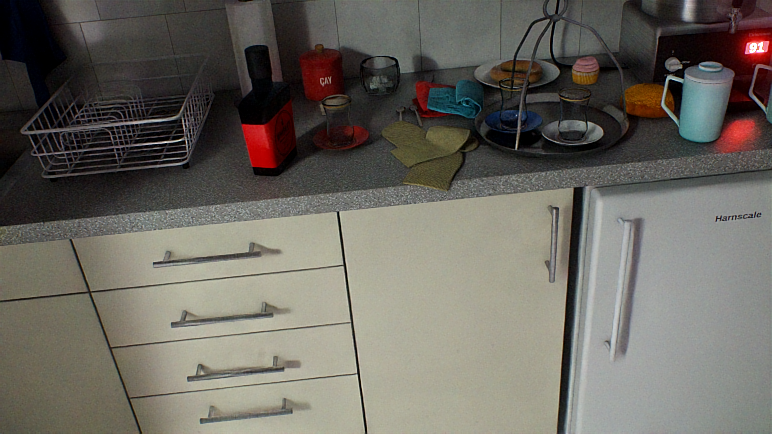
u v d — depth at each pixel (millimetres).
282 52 1718
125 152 1452
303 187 1278
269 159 1300
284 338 1463
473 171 1281
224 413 1559
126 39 1675
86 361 1456
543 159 1301
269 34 1570
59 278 1349
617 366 1506
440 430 1636
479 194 1274
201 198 1271
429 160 1325
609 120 1417
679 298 1422
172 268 1355
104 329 1418
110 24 1654
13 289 1354
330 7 1671
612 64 1705
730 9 1382
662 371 1523
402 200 1269
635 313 1434
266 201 1250
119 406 1526
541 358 1543
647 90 1419
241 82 1626
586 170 1265
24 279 1344
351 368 1518
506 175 1259
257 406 1555
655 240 1345
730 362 1524
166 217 1252
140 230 1262
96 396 1507
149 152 1443
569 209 1352
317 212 1269
